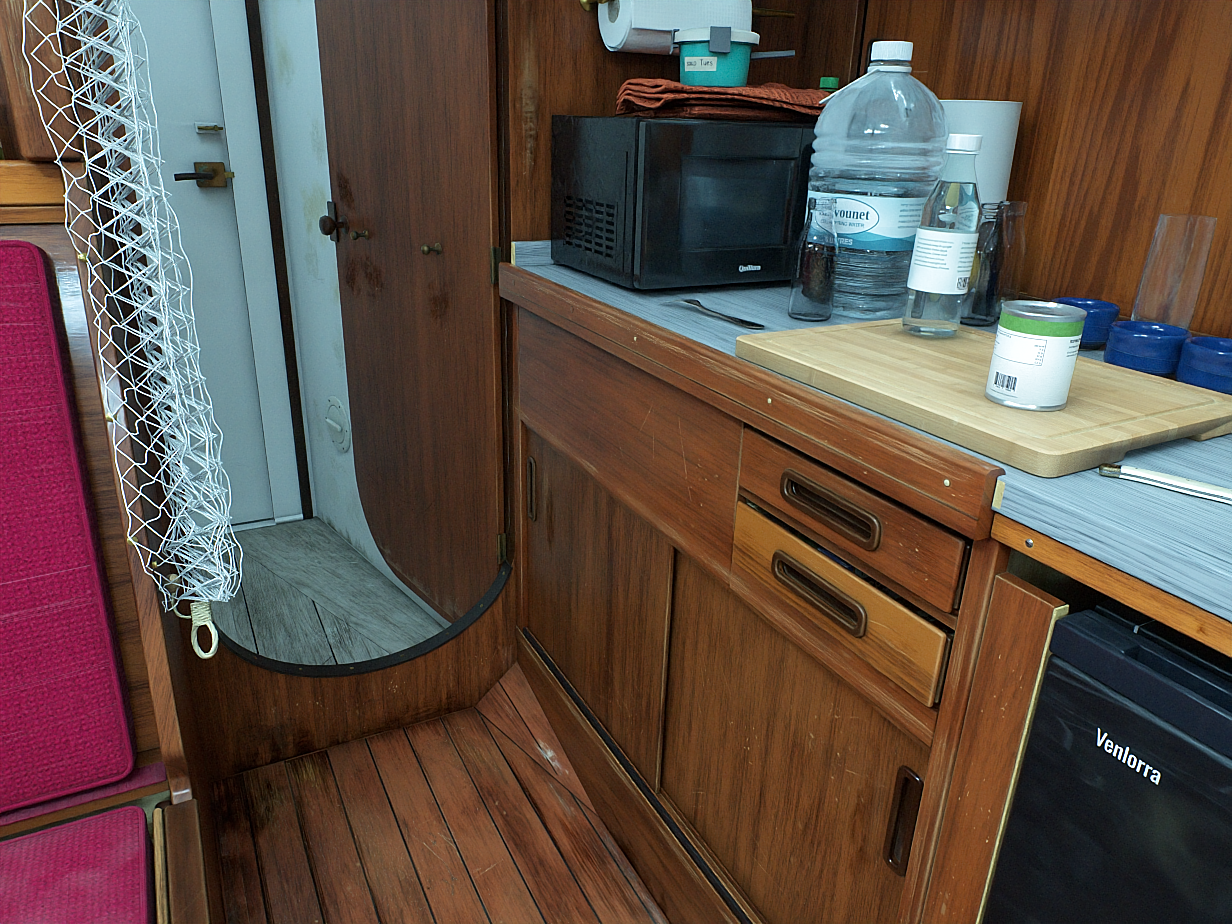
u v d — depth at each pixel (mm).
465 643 1735
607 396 1254
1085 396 786
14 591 881
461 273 1618
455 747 1686
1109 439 677
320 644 1993
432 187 1633
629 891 1382
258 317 2353
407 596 2201
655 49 1403
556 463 1493
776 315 1183
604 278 1349
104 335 882
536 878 1400
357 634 2035
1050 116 1243
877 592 802
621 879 1403
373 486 2171
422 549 2022
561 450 1434
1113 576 590
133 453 898
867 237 1133
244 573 2285
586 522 1416
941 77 1398
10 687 884
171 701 920
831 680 935
